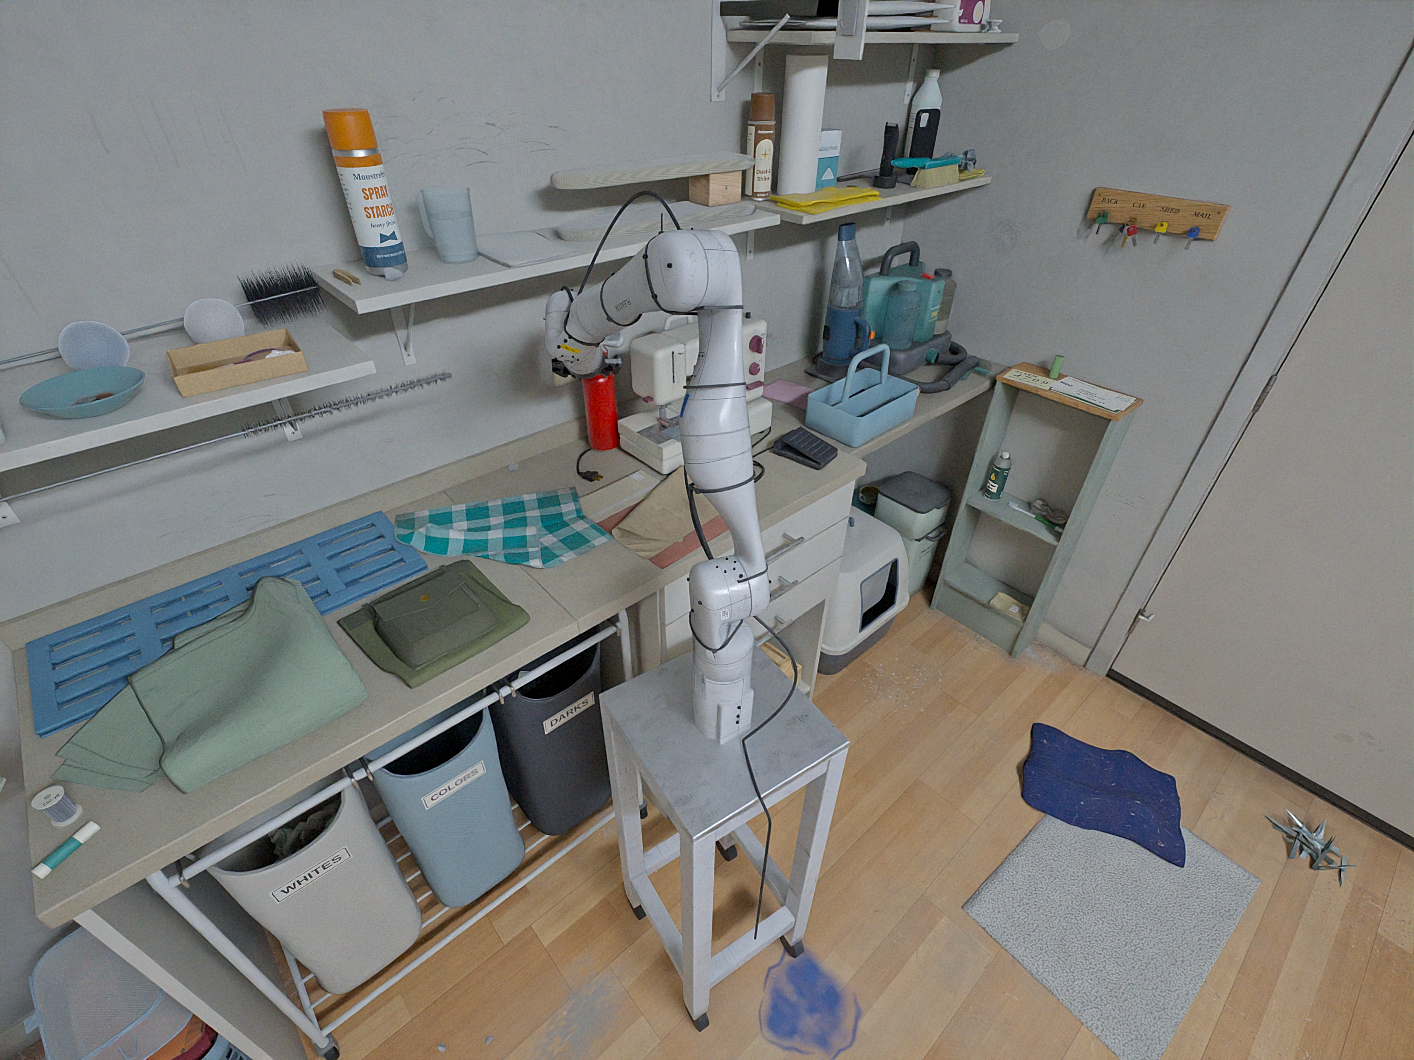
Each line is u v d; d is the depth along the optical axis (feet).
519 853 5.234
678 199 4.991
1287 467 5.361
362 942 4.434
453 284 3.465
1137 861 5.684
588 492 4.728
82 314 3.105
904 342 6.580
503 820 4.860
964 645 7.693
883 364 5.618
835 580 5.836
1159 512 6.221
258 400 2.882
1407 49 4.077
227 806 2.804
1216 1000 4.883
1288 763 6.258
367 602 3.805
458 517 4.467
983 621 7.707
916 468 8.118
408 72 3.512
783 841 5.814
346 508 4.322
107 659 3.386
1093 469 6.015
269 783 2.891
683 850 3.303
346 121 3.089
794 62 4.763
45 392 2.676
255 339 3.133
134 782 2.852
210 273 3.349
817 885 5.517
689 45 4.486
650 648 4.719
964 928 5.261
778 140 5.365
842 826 5.928
